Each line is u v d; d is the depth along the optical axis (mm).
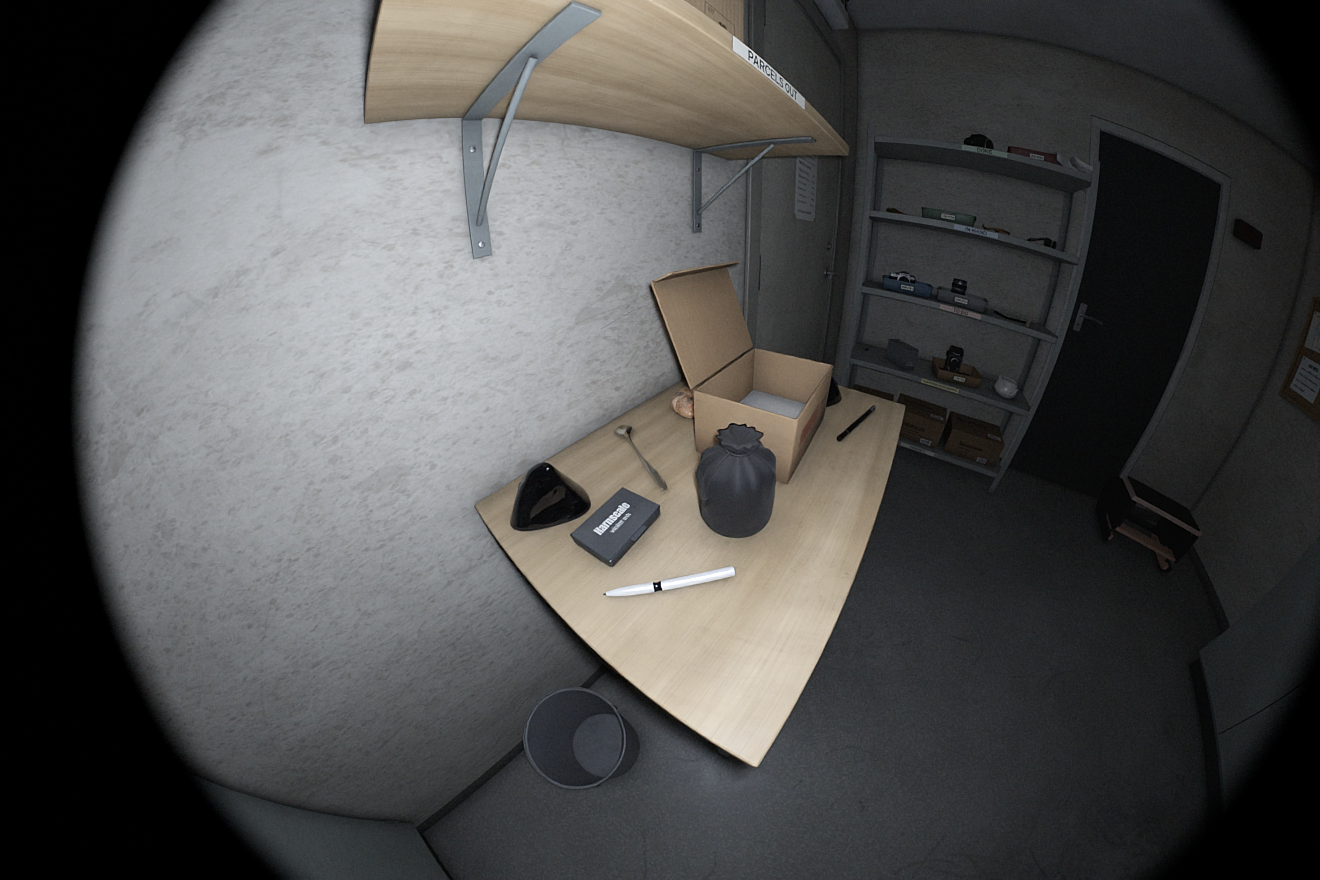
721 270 531
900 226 1431
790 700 199
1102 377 1042
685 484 433
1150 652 401
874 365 1556
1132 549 840
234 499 93
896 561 1124
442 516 330
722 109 311
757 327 954
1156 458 878
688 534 359
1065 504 1231
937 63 879
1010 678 611
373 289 206
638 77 215
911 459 1688
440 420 311
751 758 158
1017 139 867
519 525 340
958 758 453
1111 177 649
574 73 187
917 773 453
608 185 407
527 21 101
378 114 126
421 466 297
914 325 1619
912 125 1132
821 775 505
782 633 255
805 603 281
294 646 125
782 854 321
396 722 232
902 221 1220
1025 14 407
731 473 314
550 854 265
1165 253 591
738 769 537
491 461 386
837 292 1635
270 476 133
